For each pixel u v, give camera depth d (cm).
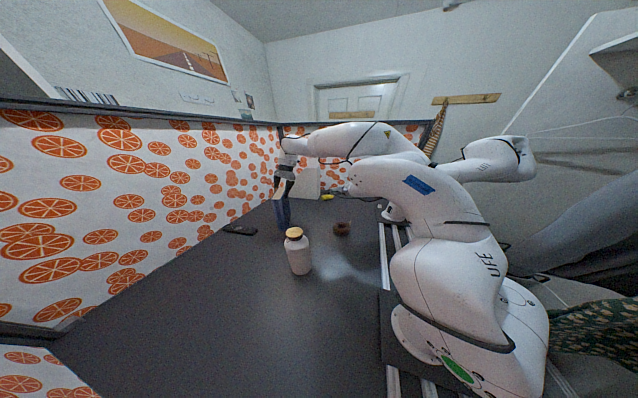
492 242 16.8
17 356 27.7
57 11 49.7
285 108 158.3
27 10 45.8
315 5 90.4
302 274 50.1
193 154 55.7
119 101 65.4
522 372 11.7
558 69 51.9
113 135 37.7
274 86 148.0
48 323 34.6
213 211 68.5
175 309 40.6
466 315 12.4
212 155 62.6
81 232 36.2
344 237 68.4
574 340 47.9
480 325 12.0
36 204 30.4
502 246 103.3
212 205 67.4
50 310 34.5
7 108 25.2
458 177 37.7
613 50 45.9
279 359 31.6
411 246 18.2
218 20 93.7
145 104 72.7
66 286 35.8
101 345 33.7
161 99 77.5
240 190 81.2
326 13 96.4
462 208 16.8
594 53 47.7
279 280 48.5
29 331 31.2
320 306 41.2
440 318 14.0
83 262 37.4
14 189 28.2
